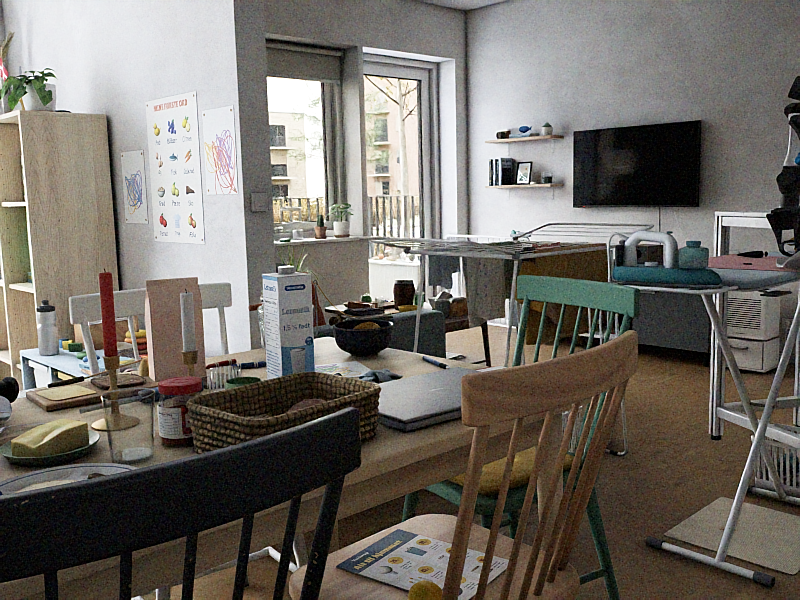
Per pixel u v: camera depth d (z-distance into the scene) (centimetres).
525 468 184.2
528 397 106.4
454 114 662.4
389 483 124.6
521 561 143.5
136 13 312.6
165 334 166.0
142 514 68.8
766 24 487.4
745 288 199.9
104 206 341.0
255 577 235.8
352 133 599.8
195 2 279.6
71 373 280.1
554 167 611.9
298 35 549.0
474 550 147.7
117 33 326.5
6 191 350.4
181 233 305.0
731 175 512.9
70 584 91.2
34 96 336.6
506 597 122.6
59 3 366.1
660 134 537.7
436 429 127.9
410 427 126.3
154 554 98.0
